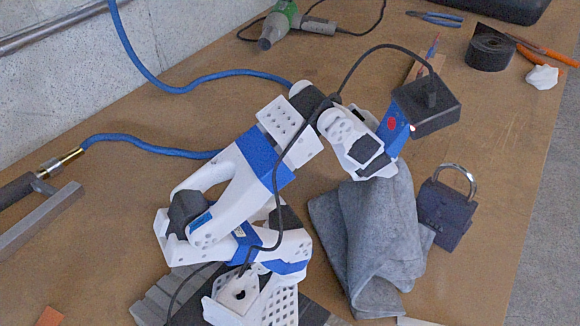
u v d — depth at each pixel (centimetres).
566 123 223.2
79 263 57.6
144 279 55.8
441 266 57.5
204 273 51.7
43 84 73.4
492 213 64.6
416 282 55.7
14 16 65.1
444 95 32.6
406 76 94.1
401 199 47.7
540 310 144.6
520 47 101.4
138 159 73.3
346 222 56.6
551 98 87.9
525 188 68.6
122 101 86.3
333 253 56.7
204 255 34.5
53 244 59.9
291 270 43.2
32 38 66.4
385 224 44.2
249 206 31.6
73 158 71.3
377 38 107.8
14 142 72.8
